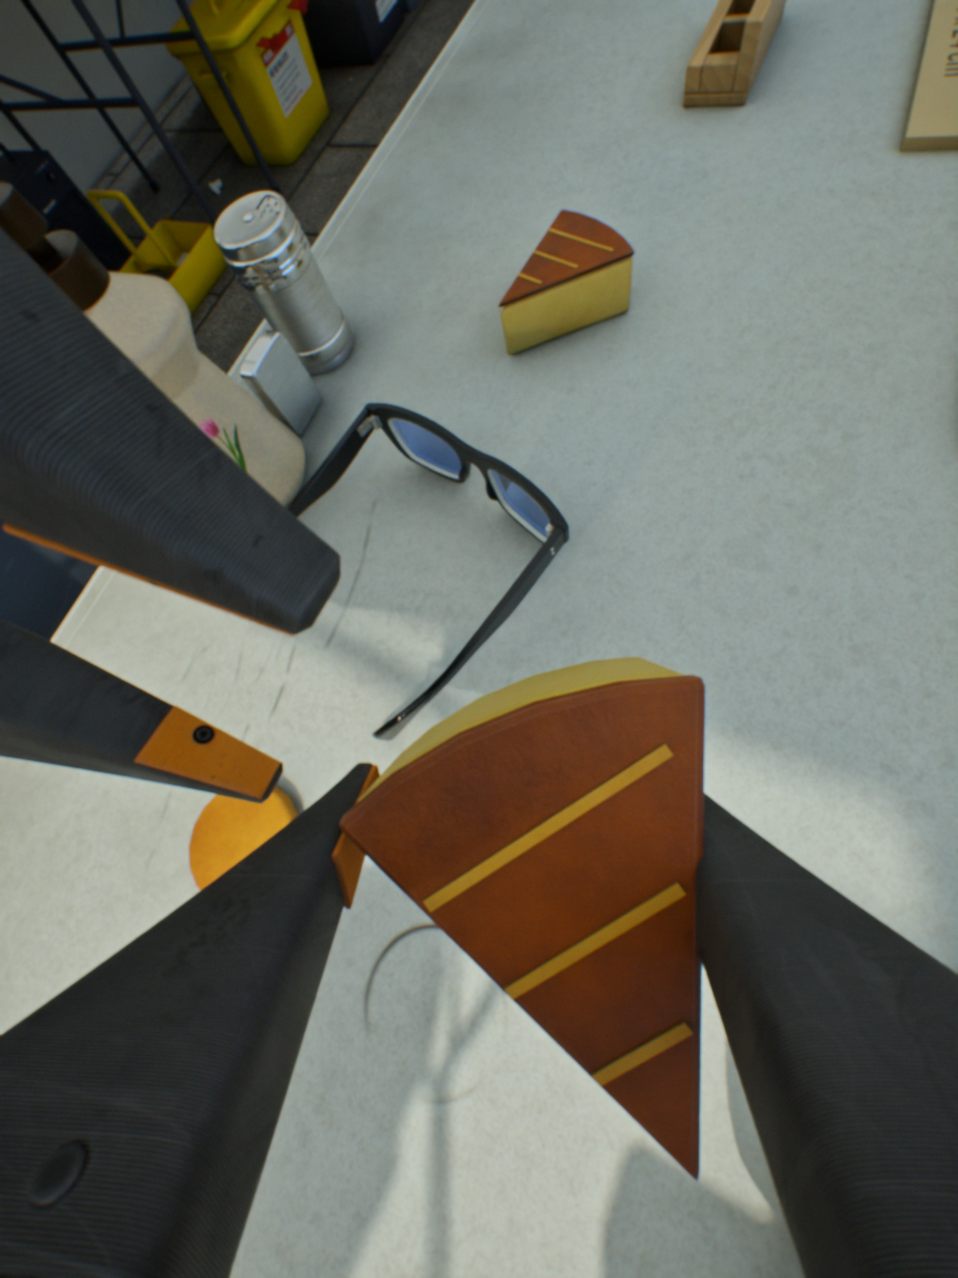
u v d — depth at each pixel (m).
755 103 0.374
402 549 0.309
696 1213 0.184
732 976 0.066
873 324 0.291
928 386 0.271
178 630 0.326
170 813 0.283
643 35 0.432
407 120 0.467
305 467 0.349
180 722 0.112
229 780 0.111
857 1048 0.053
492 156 0.421
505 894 0.084
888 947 0.064
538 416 0.321
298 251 0.309
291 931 0.073
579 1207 0.192
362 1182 0.209
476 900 0.084
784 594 0.251
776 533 0.262
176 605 0.333
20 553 0.473
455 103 0.459
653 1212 0.187
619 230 0.360
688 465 0.286
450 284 0.380
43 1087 0.054
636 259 0.348
